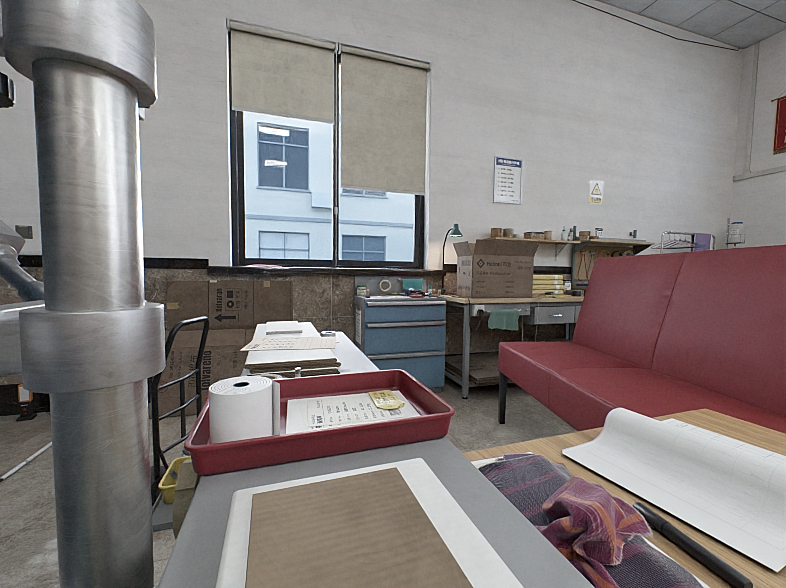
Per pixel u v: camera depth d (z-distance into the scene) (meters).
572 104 3.655
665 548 0.432
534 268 3.604
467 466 0.396
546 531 0.408
